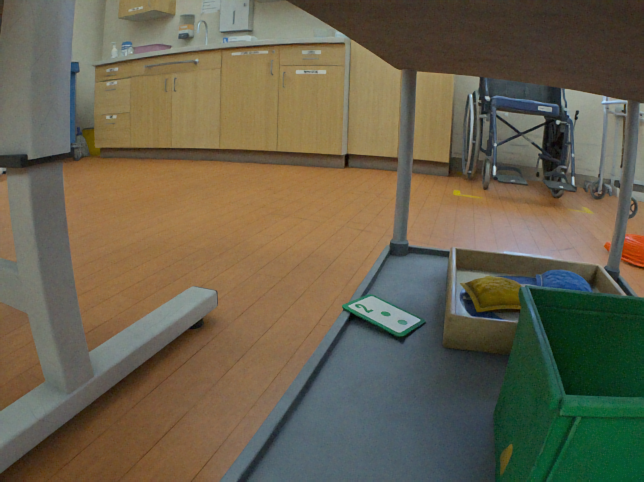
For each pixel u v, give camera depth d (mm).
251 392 632
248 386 646
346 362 444
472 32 329
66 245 476
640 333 293
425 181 2654
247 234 1430
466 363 439
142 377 642
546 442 189
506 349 449
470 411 360
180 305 774
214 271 1104
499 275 670
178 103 3227
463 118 3166
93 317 819
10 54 370
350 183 2451
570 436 180
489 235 1517
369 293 616
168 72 3184
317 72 2834
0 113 395
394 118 2878
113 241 1311
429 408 368
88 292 933
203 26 3612
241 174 2668
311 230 1499
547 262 656
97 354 590
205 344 759
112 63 3333
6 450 373
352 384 406
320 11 303
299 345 774
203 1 3542
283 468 295
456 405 370
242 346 761
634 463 176
